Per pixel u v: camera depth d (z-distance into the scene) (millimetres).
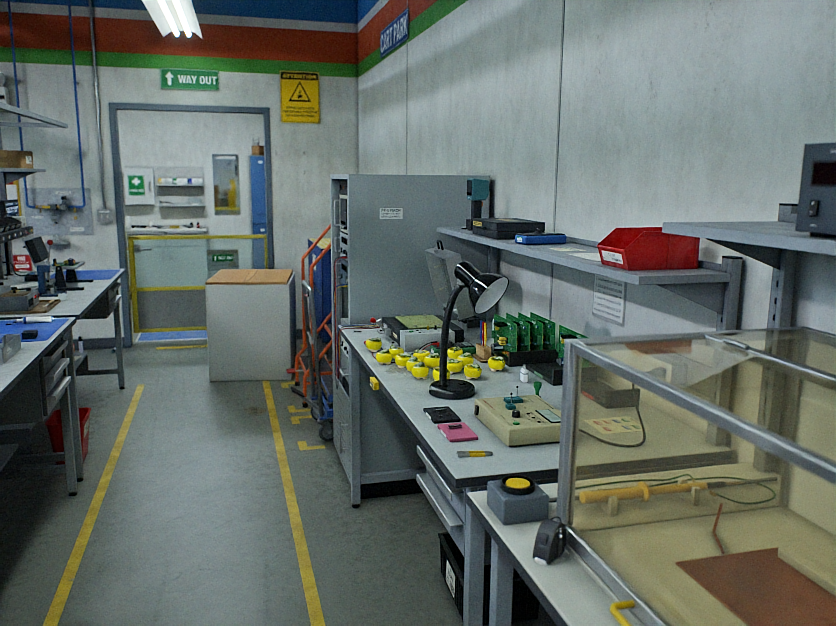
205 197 9650
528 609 2632
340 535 3253
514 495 1476
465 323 3062
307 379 5727
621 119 2384
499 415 1979
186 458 4117
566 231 2798
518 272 3272
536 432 1893
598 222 2557
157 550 3109
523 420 1940
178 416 4827
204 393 5338
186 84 6432
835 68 1551
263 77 6599
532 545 1386
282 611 2684
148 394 5301
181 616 2648
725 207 1908
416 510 3503
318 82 6719
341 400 3794
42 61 6121
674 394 1016
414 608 2710
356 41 6750
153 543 3168
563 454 1365
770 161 1745
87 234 6453
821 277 1610
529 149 3103
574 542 1334
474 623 1816
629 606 1136
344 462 3778
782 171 1709
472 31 3733
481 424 2060
